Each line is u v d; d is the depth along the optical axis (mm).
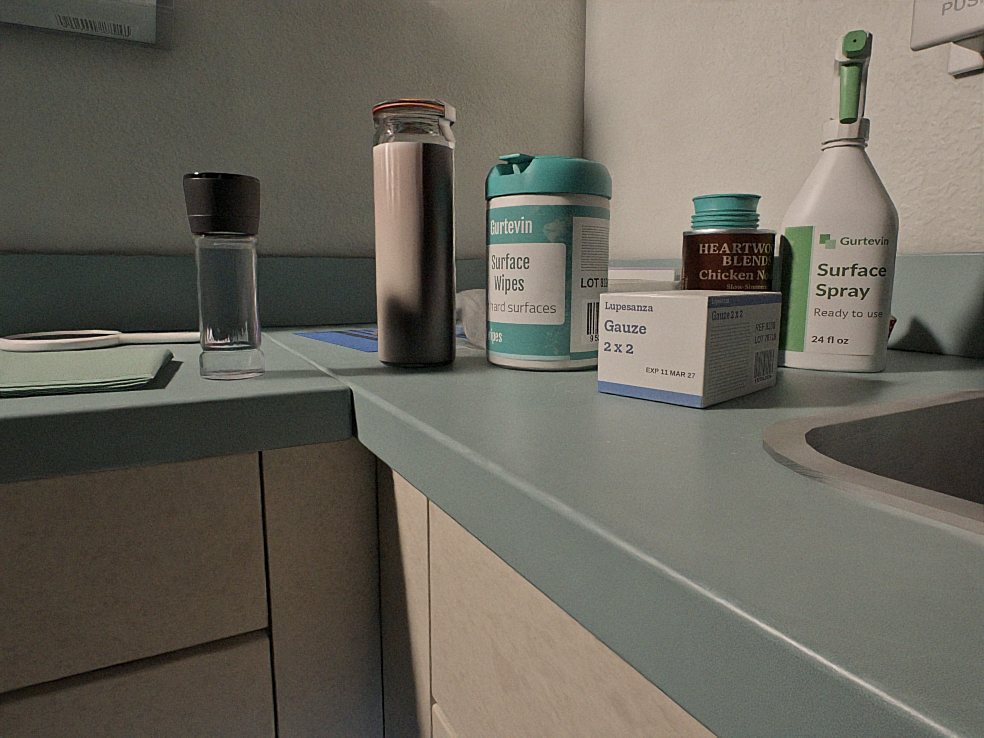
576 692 254
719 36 844
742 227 679
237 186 435
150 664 425
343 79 912
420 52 961
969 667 126
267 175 881
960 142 602
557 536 217
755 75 799
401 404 376
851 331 495
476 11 995
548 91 1076
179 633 426
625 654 188
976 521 191
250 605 447
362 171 944
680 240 934
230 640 453
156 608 417
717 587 159
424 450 324
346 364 538
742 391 400
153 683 423
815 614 146
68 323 777
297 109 888
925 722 113
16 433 349
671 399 376
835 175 491
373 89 935
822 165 499
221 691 445
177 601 423
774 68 774
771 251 512
